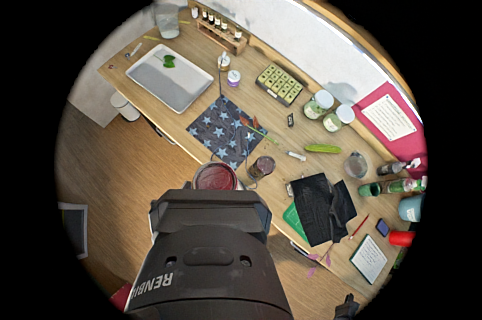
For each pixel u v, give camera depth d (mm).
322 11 367
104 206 1343
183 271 62
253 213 139
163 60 713
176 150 1538
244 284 61
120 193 1387
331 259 647
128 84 669
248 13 674
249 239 91
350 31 364
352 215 698
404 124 585
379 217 720
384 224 705
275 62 792
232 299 54
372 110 656
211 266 65
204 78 722
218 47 774
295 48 684
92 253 1240
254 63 783
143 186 1431
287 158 706
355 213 702
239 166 669
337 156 747
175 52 709
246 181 660
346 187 720
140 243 1333
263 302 57
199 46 759
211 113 695
